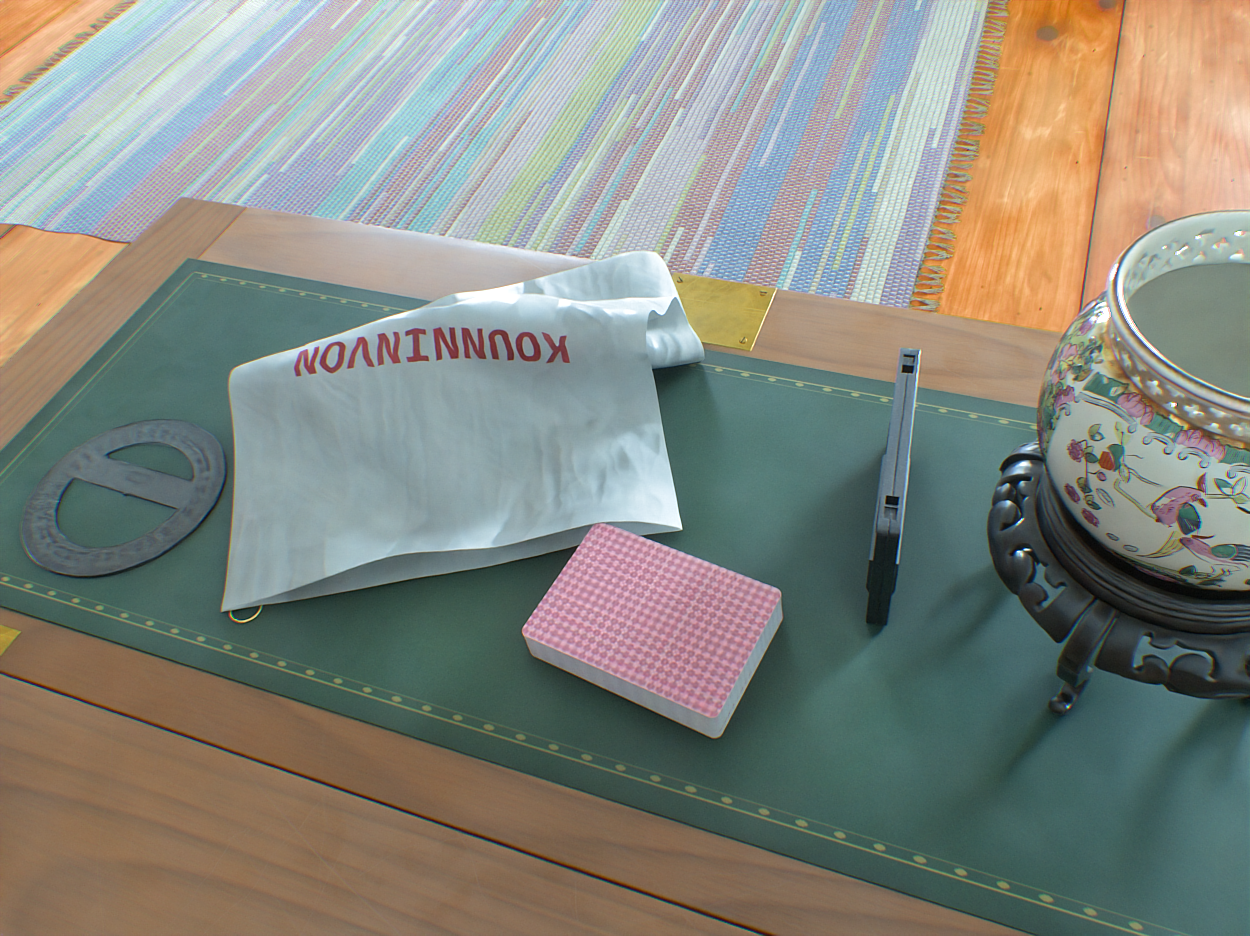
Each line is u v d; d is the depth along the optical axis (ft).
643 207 6.227
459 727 1.363
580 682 1.389
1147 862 1.172
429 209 6.428
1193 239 1.060
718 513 1.553
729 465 1.612
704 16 7.702
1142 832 1.194
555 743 1.335
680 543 1.523
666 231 6.055
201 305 2.001
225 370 1.870
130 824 1.320
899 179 6.168
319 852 1.273
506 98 7.205
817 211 6.042
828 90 6.878
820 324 1.804
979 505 1.517
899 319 1.793
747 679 1.350
